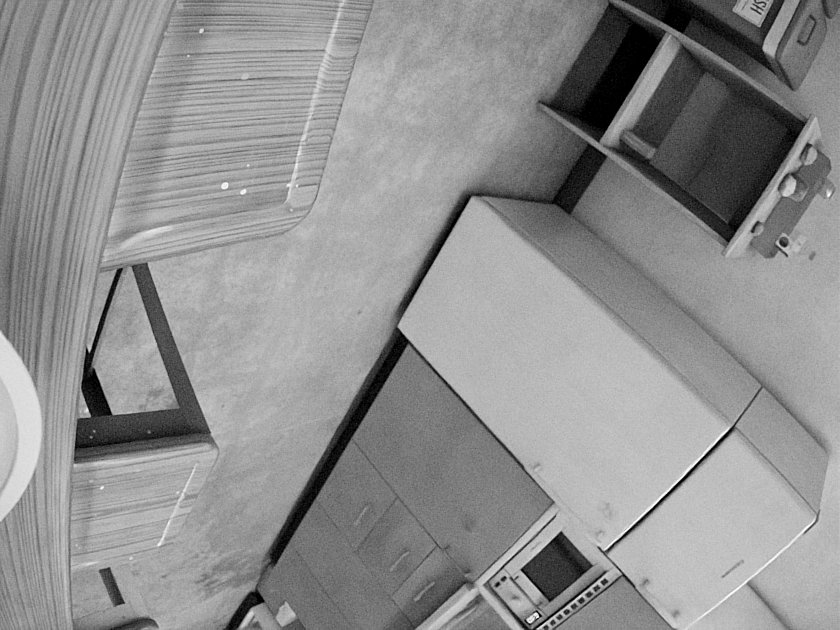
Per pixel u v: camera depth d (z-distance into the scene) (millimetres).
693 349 1820
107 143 153
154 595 2604
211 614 3312
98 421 707
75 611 2200
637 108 1760
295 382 2127
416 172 1764
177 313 1513
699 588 1527
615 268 2089
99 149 152
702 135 2002
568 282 1758
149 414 773
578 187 2363
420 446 2261
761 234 1657
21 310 166
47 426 206
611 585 1768
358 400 2551
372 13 1258
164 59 396
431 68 1500
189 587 2802
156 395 1671
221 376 1820
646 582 1628
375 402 2398
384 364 2457
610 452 1709
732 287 1993
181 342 1597
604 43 1900
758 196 1842
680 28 1982
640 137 1916
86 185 157
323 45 482
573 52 1830
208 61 423
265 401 2082
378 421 2398
